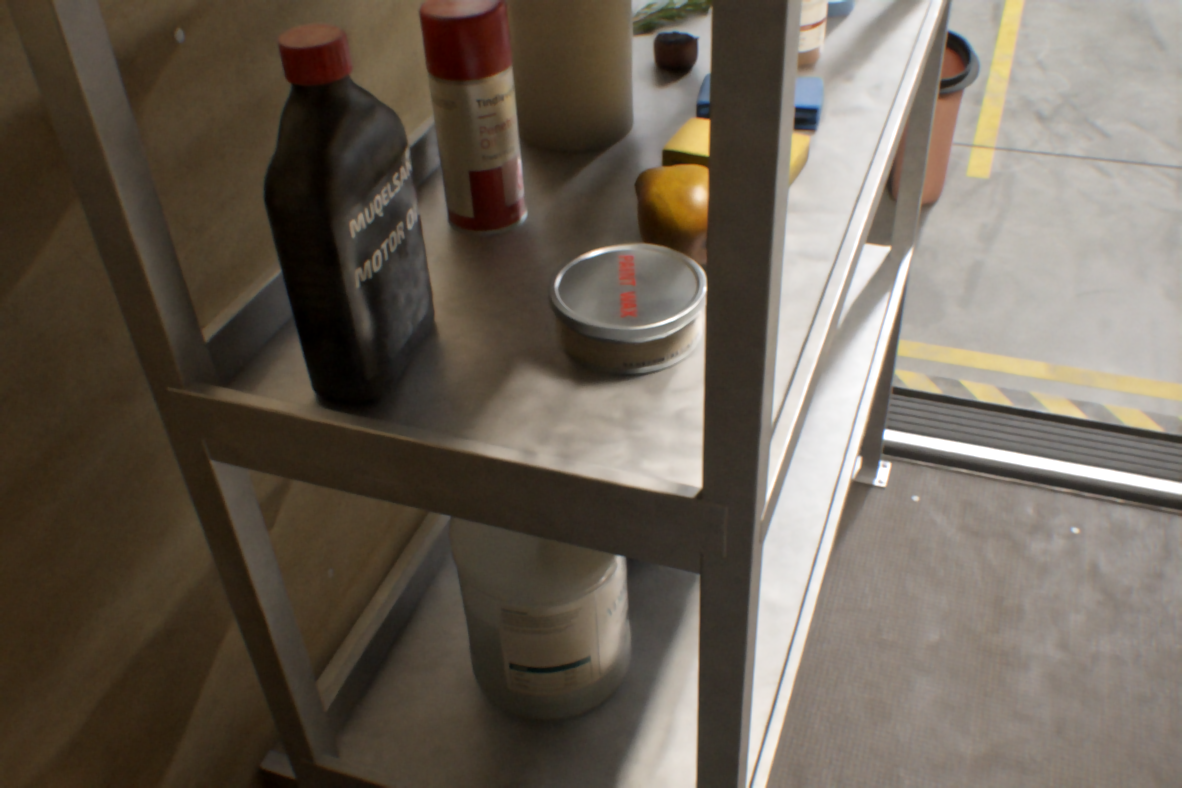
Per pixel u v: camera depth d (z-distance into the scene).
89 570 0.947
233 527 0.775
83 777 0.987
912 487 1.831
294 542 1.251
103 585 0.967
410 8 1.277
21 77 0.790
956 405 1.994
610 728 1.009
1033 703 1.500
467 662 1.075
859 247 0.844
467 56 0.814
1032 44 3.203
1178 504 1.754
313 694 0.925
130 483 0.976
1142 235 2.387
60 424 0.885
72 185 0.852
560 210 0.933
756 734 0.997
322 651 1.357
